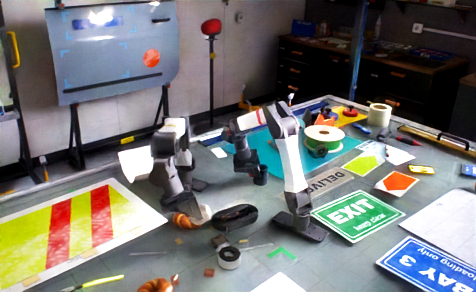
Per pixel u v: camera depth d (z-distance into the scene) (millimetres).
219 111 4867
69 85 3207
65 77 3162
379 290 1271
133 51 3442
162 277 1301
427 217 1596
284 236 1493
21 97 3417
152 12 3459
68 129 3767
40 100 3524
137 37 3421
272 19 4932
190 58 4359
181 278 1298
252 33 4801
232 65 4767
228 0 4353
